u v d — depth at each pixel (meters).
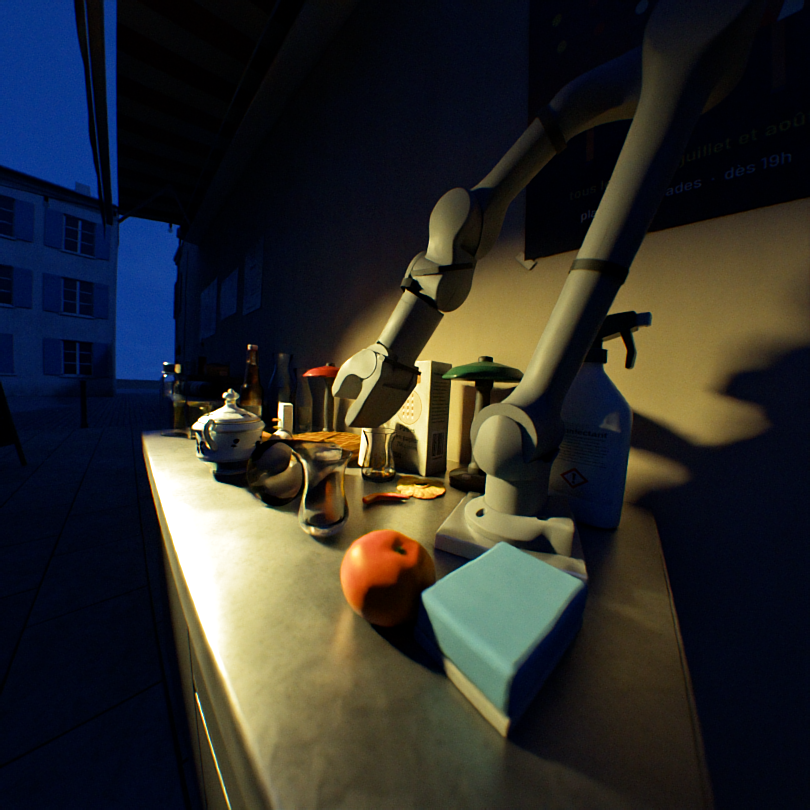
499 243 0.522
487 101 0.527
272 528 0.283
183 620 0.389
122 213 2.051
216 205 1.940
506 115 0.501
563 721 0.116
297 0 0.887
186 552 0.229
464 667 0.129
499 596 0.156
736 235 0.306
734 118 0.298
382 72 0.742
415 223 0.667
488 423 0.248
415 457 0.502
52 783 0.540
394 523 0.310
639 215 0.195
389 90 0.723
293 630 0.162
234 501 0.340
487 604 0.149
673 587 0.351
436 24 0.607
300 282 1.079
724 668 0.311
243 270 1.578
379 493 0.375
